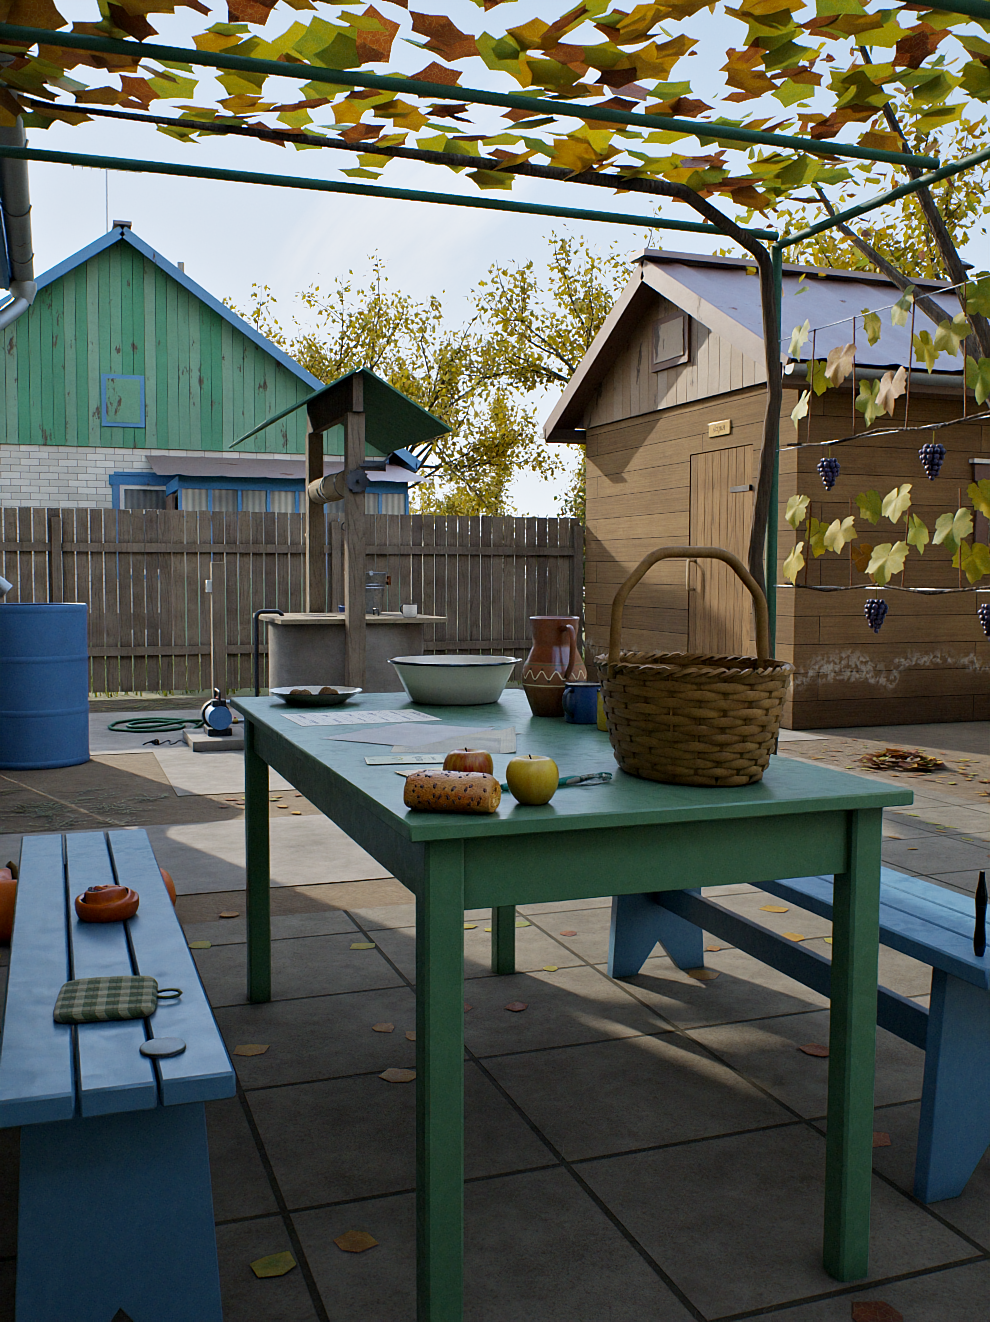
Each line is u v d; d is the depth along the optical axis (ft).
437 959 5.083
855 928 5.797
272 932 11.685
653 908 10.498
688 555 6.111
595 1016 9.509
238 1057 8.669
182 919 12.148
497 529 36.459
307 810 17.722
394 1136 7.465
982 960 6.325
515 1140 7.419
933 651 28.058
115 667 32.985
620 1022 9.383
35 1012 5.528
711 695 5.625
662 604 32.456
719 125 11.197
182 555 33.391
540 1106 7.896
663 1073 8.424
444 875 5.069
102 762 22.040
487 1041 8.993
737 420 28.731
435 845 5.046
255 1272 5.971
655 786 5.826
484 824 5.012
